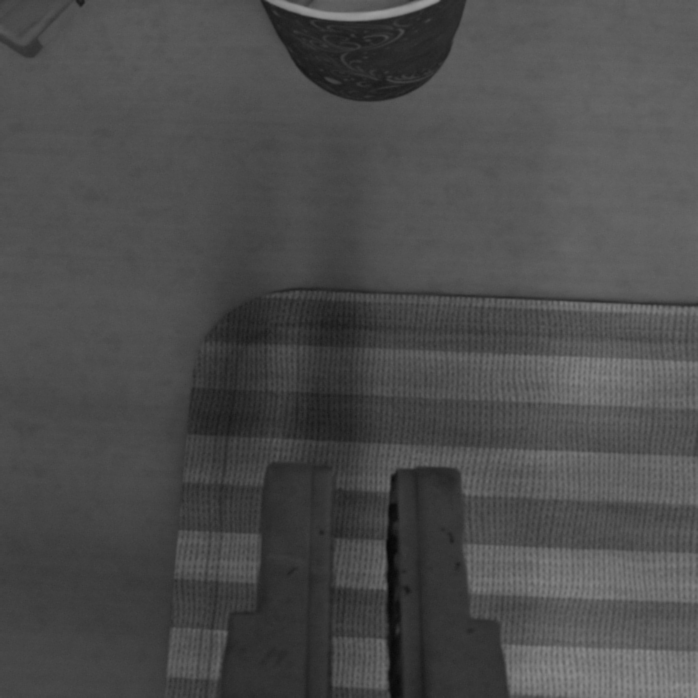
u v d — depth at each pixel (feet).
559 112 1.837
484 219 1.806
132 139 1.846
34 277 1.806
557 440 1.722
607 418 1.726
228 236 1.811
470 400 1.737
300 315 1.768
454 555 0.982
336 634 1.675
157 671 1.686
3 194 1.833
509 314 1.760
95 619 1.703
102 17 1.888
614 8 1.869
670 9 1.867
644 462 1.712
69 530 1.729
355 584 1.689
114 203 1.826
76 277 1.804
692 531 1.691
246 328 1.766
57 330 1.789
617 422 1.725
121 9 1.890
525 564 1.688
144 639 1.695
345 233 1.807
